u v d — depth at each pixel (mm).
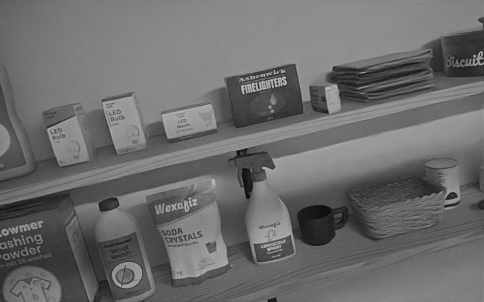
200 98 973
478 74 892
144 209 1004
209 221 894
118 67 927
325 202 1089
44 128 925
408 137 1093
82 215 980
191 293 887
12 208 858
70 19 890
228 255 1015
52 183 729
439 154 1120
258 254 928
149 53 933
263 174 899
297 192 1068
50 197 958
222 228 1051
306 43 993
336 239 990
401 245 913
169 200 882
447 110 1098
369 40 1020
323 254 936
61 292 835
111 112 800
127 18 910
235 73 976
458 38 901
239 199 1043
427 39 1047
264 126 823
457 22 1052
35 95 908
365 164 1087
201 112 835
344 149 1067
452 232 925
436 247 903
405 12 1022
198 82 965
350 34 1008
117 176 747
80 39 902
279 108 862
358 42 1016
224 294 859
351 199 984
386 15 1015
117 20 907
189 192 897
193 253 891
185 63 951
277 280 871
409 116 1081
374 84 851
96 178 741
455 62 925
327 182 1078
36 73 899
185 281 910
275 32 974
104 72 924
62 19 887
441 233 930
